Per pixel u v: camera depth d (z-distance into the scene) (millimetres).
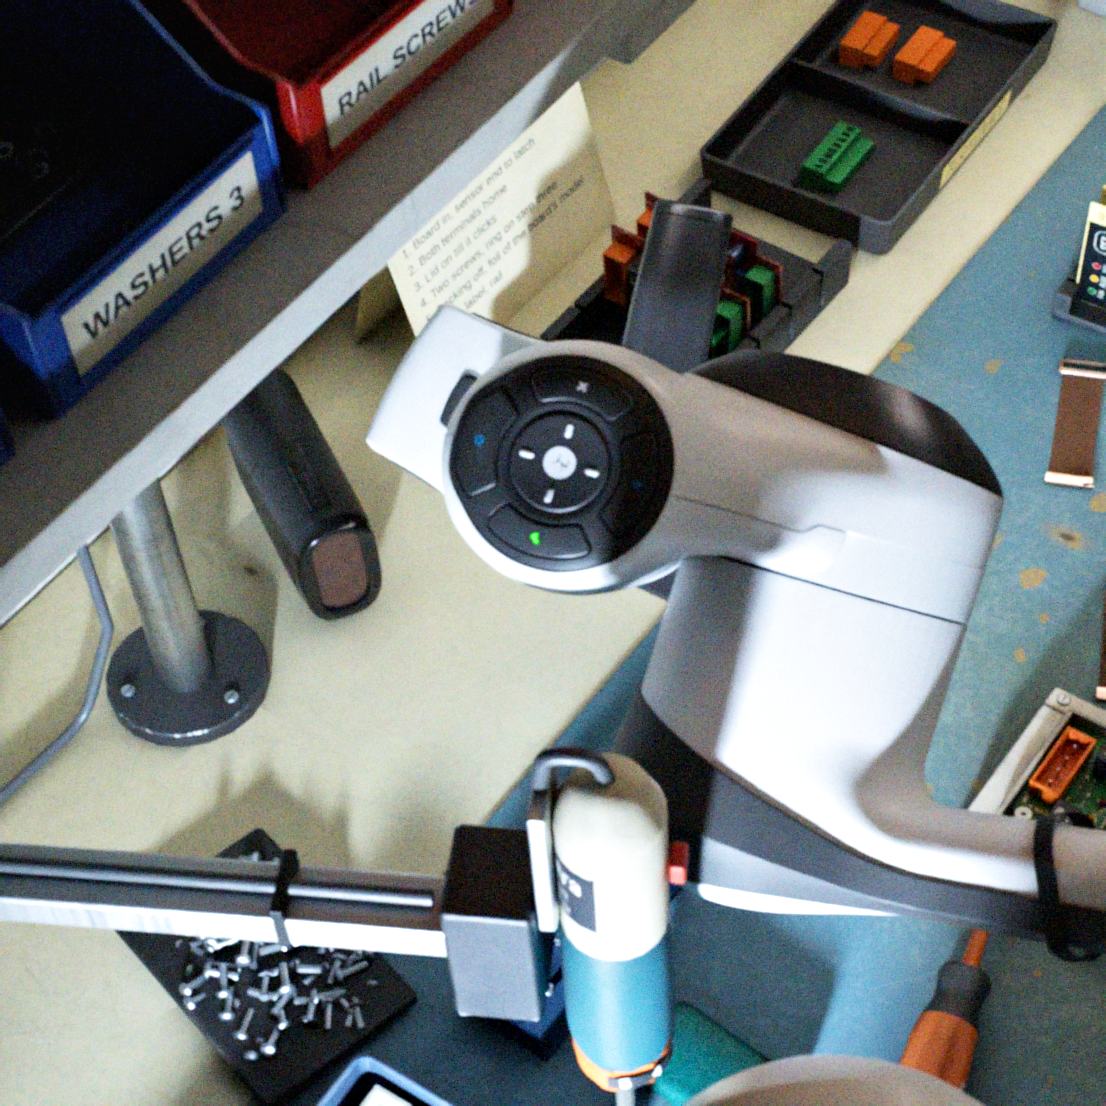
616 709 1095
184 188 668
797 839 731
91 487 650
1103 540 1146
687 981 1005
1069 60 1372
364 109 724
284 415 1123
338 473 1107
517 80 750
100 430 663
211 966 1008
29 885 735
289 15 769
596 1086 976
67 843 1065
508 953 708
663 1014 746
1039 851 708
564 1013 994
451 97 746
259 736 1096
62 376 657
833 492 726
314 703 1107
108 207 715
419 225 733
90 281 648
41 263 700
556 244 1272
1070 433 1188
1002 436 1191
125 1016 1009
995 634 1113
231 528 1177
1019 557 1141
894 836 728
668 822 740
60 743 1092
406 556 1161
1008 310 1246
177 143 721
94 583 1035
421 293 1200
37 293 693
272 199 706
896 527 730
